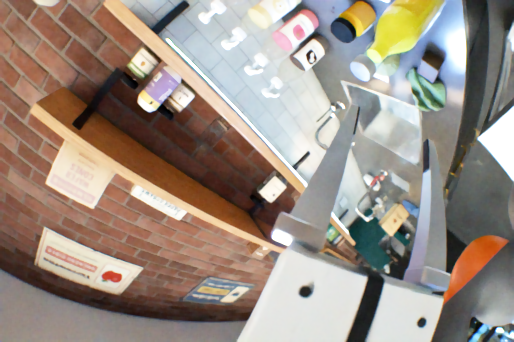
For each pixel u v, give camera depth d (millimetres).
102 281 952
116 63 564
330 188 121
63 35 407
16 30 271
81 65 498
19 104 406
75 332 729
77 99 519
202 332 1647
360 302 79
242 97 844
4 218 490
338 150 135
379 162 1142
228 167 1000
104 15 455
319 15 564
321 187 121
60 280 796
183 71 479
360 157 1350
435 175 126
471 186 1500
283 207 1361
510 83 547
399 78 520
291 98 955
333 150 135
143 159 658
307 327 77
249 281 1686
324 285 86
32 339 405
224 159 971
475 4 262
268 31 741
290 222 108
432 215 110
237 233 878
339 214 1783
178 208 743
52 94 397
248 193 1146
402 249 1784
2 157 420
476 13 285
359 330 71
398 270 2813
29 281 665
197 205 734
